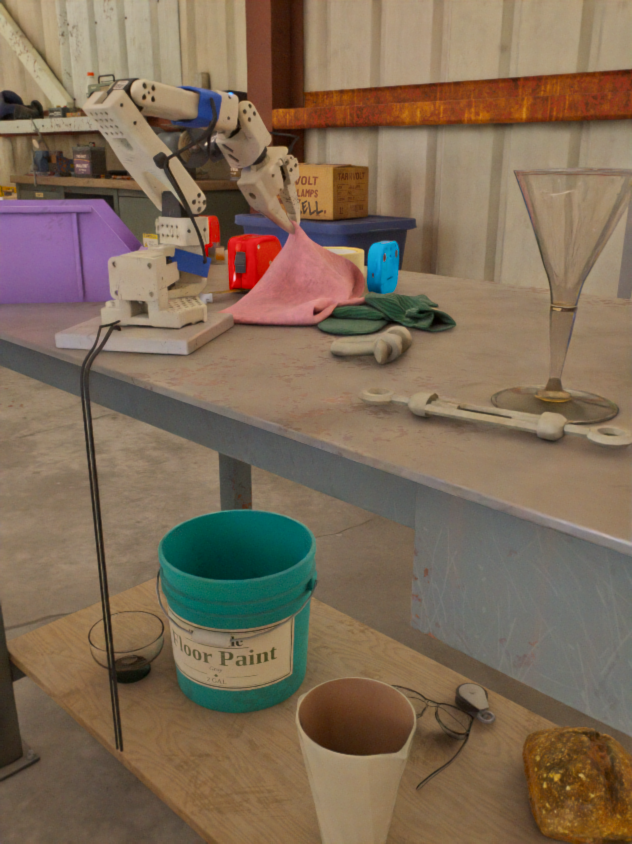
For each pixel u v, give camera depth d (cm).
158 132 382.2
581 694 47.0
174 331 78.5
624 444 50.0
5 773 136.8
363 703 97.7
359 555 212.9
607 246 273.0
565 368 71.1
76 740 145.7
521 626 49.0
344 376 68.4
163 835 125.4
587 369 70.8
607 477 47.2
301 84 350.6
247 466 163.8
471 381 67.0
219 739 114.9
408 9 305.6
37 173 439.3
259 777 107.9
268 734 115.9
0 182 574.9
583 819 95.1
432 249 327.7
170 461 277.6
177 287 85.9
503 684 161.3
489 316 93.7
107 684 126.7
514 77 280.2
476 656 52.2
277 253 110.8
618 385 65.9
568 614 46.4
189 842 124.2
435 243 326.0
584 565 44.8
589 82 263.7
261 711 120.6
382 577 201.9
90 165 402.2
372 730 97.7
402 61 312.9
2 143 559.7
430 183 319.2
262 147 88.0
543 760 101.6
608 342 80.9
